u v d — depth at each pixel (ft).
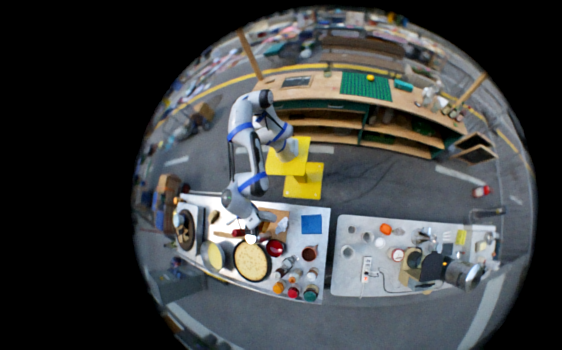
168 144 6.761
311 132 6.210
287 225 3.257
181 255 3.021
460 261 2.846
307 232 3.217
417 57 6.715
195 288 4.452
